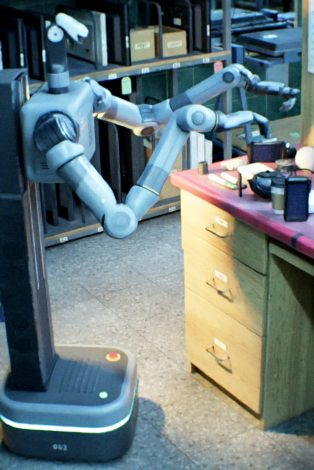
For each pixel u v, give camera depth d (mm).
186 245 3034
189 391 3187
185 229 3018
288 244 2463
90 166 2263
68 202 4481
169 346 3489
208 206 2844
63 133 2223
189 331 3176
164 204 4711
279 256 2578
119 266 4180
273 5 5360
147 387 3220
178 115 2277
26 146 2382
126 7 4114
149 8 4881
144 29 4366
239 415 3034
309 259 2481
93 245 4412
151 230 4564
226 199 2705
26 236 2549
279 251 2571
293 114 5807
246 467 2760
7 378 2856
